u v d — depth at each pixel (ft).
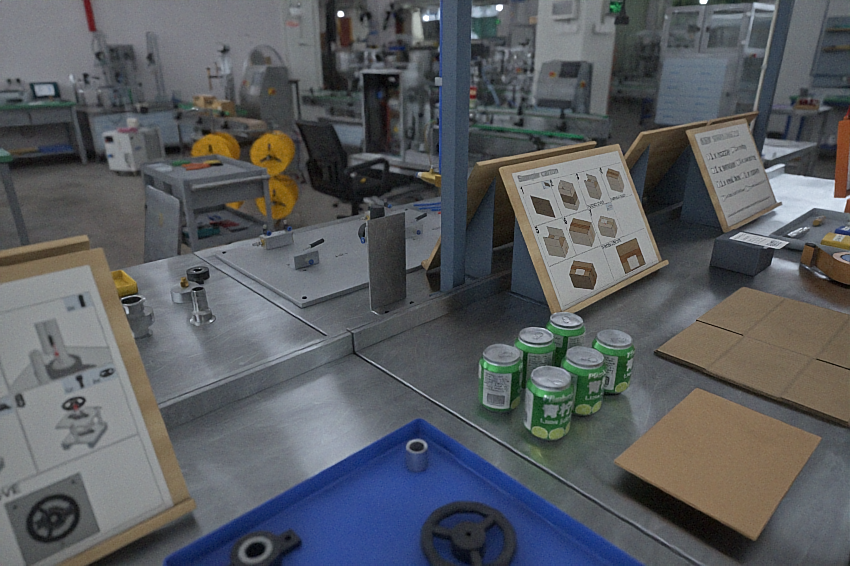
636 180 5.698
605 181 4.408
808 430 2.663
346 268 4.580
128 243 14.178
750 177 6.134
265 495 2.282
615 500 2.252
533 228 3.760
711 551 2.018
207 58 28.621
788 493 2.283
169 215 9.307
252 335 3.579
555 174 4.042
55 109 23.000
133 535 1.999
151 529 2.036
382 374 3.142
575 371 2.675
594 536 1.977
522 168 3.838
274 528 2.111
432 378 3.102
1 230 15.262
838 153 6.013
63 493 1.943
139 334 3.523
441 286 4.139
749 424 2.582
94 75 25.486
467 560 1.956
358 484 2.326
